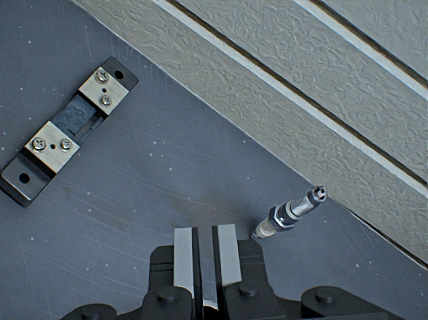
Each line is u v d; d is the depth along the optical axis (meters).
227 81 0.877
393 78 0.798
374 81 0.809
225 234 0.266
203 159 0.640
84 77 0.620
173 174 0.623
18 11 0.615
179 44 0.863
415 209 0.917
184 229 0.270
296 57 0.821
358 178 0.914
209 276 0.603
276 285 0.626
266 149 0.678
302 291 0.634
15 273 0.540
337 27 0.781
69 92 0.609
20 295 0.536
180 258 0.254
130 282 0.574
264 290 0.233
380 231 0.967
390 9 0.743
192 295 0.241
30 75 0.600
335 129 0.874
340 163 0.906
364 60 0.794
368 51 0.788
